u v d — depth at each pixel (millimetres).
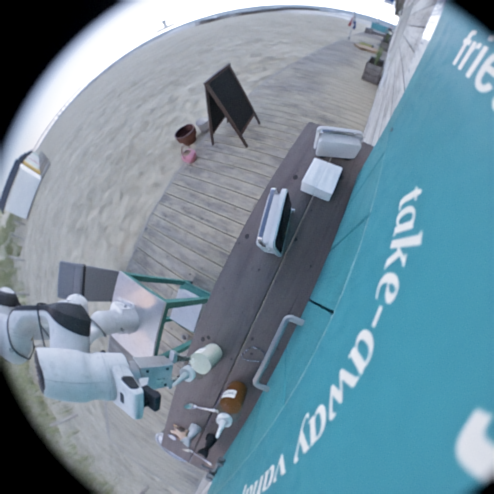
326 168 520
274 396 271
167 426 399
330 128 469
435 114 83
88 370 110
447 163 68
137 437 1059
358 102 1977
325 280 371
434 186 81
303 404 127
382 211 169
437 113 79
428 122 96
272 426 159
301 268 516
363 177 412
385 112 616
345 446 50
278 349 473
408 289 80
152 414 1197
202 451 304
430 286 63
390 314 87
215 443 394
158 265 1536
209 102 1166
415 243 89
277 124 1846
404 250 99
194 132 1680
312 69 2227
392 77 655
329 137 491
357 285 160
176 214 1634
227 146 1788
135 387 151
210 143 1810
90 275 985
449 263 55
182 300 828
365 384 73
